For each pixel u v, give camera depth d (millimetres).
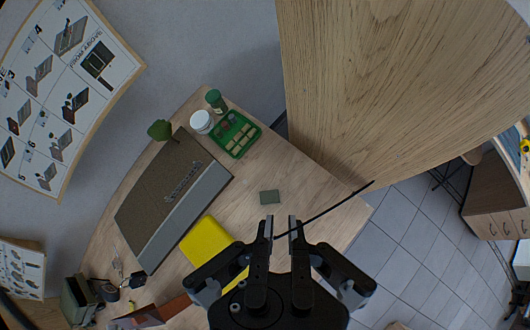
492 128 83
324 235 387
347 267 106
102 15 168
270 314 78
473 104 92
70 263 379
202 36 436
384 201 1070
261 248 130
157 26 311
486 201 640
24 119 118
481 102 82
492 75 57
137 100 406
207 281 98
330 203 406
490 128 85
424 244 925
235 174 456
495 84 58
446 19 63
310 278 96
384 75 163
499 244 676
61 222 315
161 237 411
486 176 734
